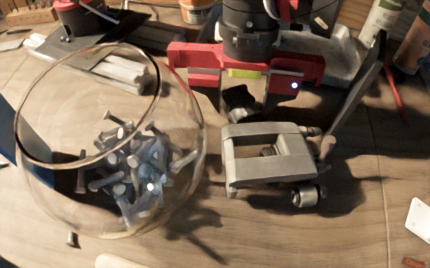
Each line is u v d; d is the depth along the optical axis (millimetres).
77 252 244
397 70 431
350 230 261
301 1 173
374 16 415
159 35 415
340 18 504
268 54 251
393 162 312
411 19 443
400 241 246
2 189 282
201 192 292
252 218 274
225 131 273
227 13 219
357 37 496
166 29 428
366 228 261
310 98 380
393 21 396
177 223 270
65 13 340
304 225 268
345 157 319
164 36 412
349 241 253
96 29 390
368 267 233
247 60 246
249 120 332
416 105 379
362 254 243
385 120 357
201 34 420
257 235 263
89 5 340
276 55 261
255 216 275
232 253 251
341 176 302
